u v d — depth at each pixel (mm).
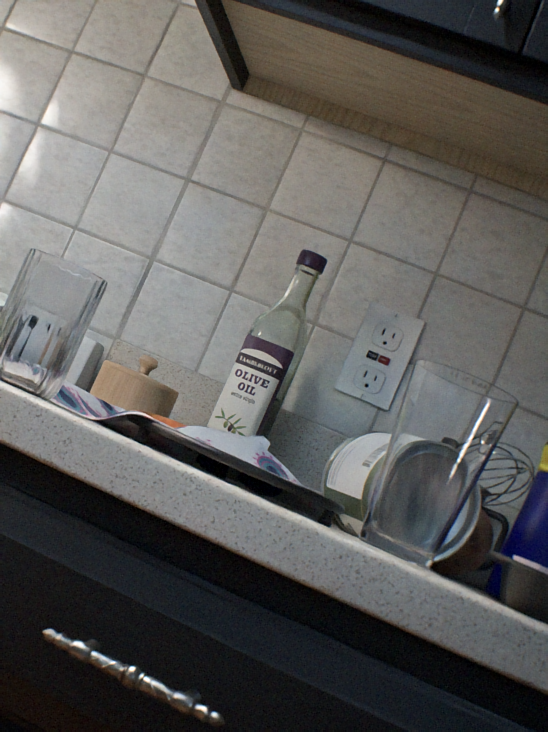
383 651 764
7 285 1531
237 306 1448
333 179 1445
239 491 778
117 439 804
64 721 794
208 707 739
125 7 1560
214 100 1505
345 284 1418
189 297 1466
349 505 1018
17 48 1591
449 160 1406
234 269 1457
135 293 1486
